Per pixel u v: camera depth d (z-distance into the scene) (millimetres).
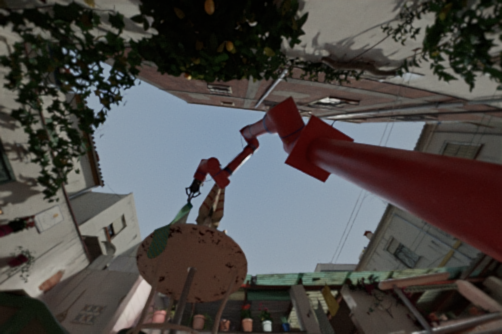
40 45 1614
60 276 2590
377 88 2606
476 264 3343
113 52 1726
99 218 4927
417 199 209
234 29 1032
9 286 1871
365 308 2891
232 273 778
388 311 2841
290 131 689
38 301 372
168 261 736
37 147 2022
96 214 4858
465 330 465
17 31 1285
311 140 567
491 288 3590
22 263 1928
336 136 565
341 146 406
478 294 3204
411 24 971
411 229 6524
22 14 1099
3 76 1695
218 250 720
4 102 1740
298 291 3156
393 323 2635
